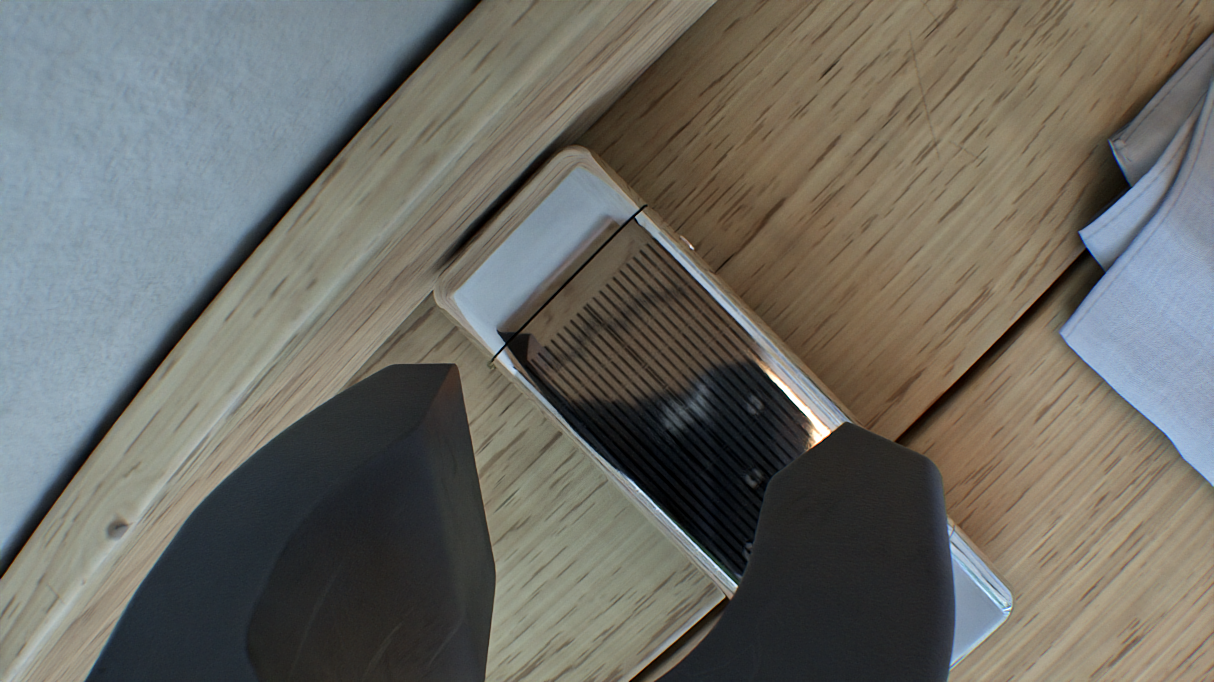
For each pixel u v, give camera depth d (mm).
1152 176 170
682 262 177
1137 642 198
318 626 101
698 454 179
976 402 197
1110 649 199
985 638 178
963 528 200
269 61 109
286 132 129
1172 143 171
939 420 199
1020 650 201
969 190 192
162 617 83
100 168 96
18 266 96
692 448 179
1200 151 168
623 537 208
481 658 157
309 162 145
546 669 213
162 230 121
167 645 80
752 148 196
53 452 146
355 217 141
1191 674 197
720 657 78
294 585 94
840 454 113
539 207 177
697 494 180
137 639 80
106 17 77
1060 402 195
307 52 115
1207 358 173
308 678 97
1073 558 198
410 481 119
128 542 155
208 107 106
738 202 198
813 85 193
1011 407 196
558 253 178
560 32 135
